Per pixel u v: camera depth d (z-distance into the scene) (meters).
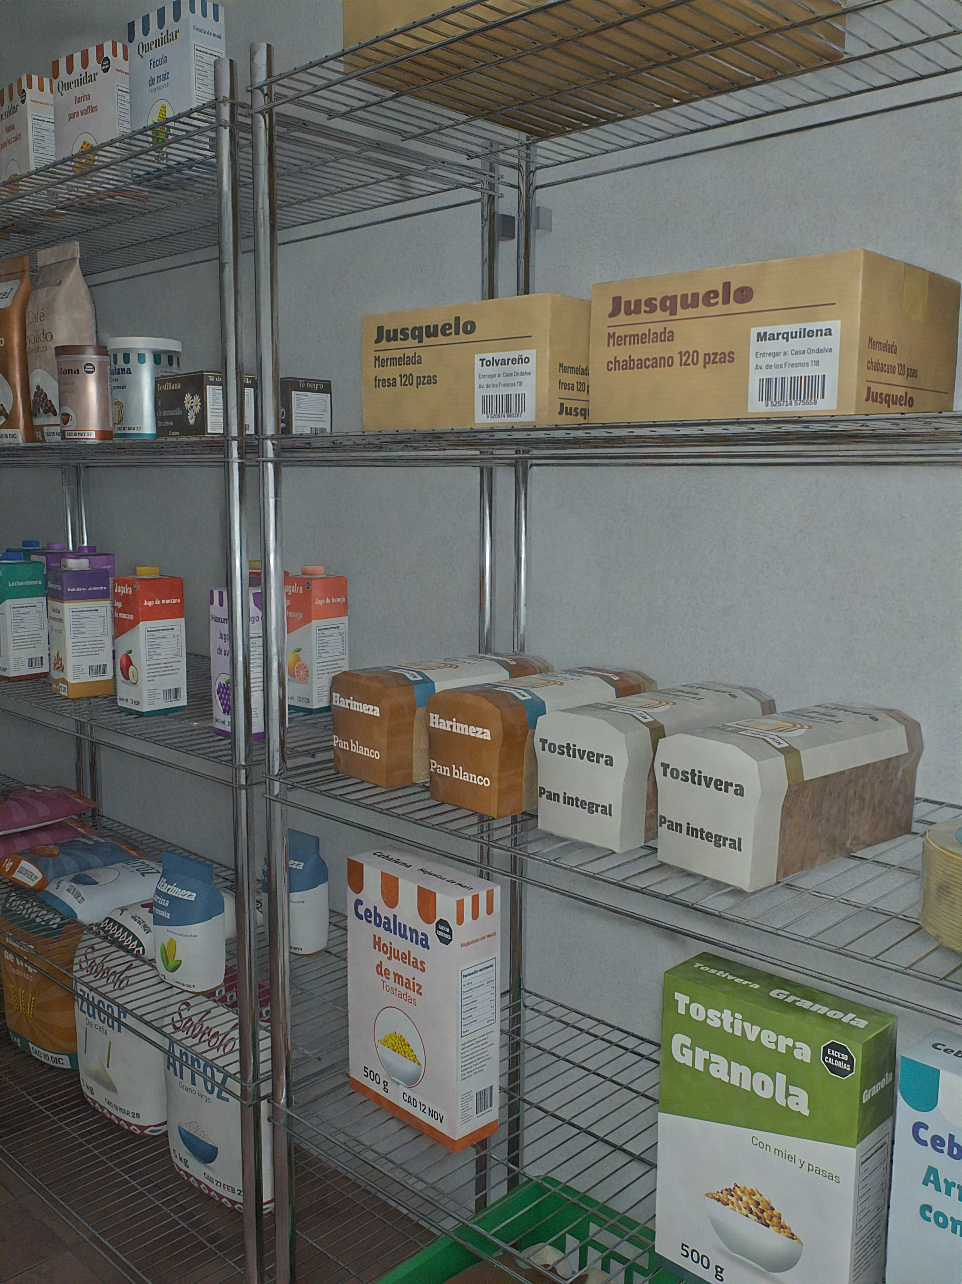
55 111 1.762
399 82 1.191
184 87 1.532
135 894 1.942
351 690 1.283
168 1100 1.873
